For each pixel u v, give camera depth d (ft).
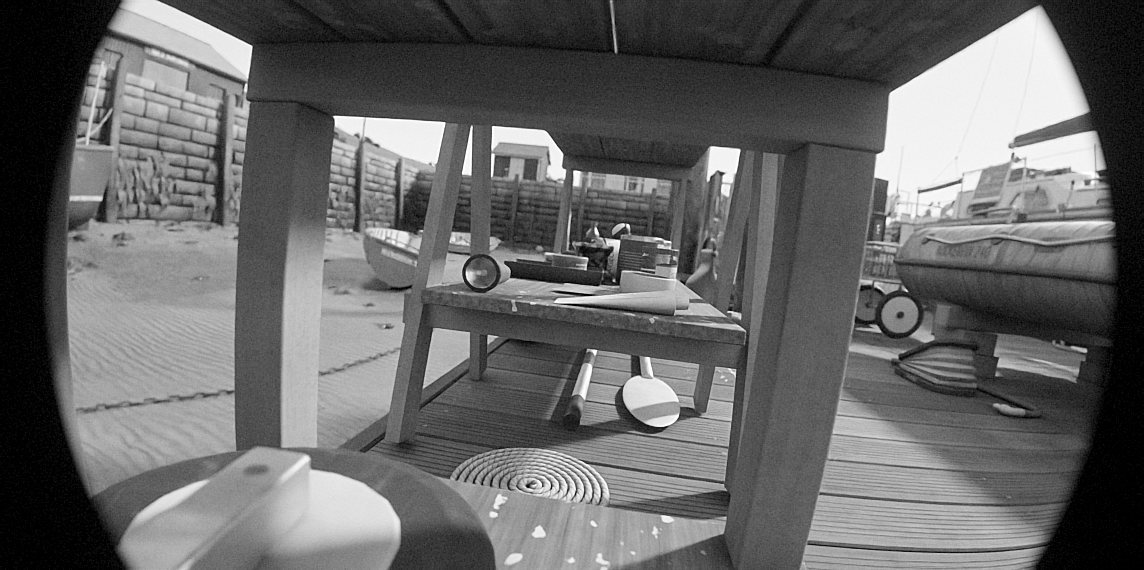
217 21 0.966
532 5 0.839
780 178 10.910
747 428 1.165
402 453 2.361
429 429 2.690
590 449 2.684
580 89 1.026
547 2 0.822
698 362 2.367
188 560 0.470
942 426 3.684
